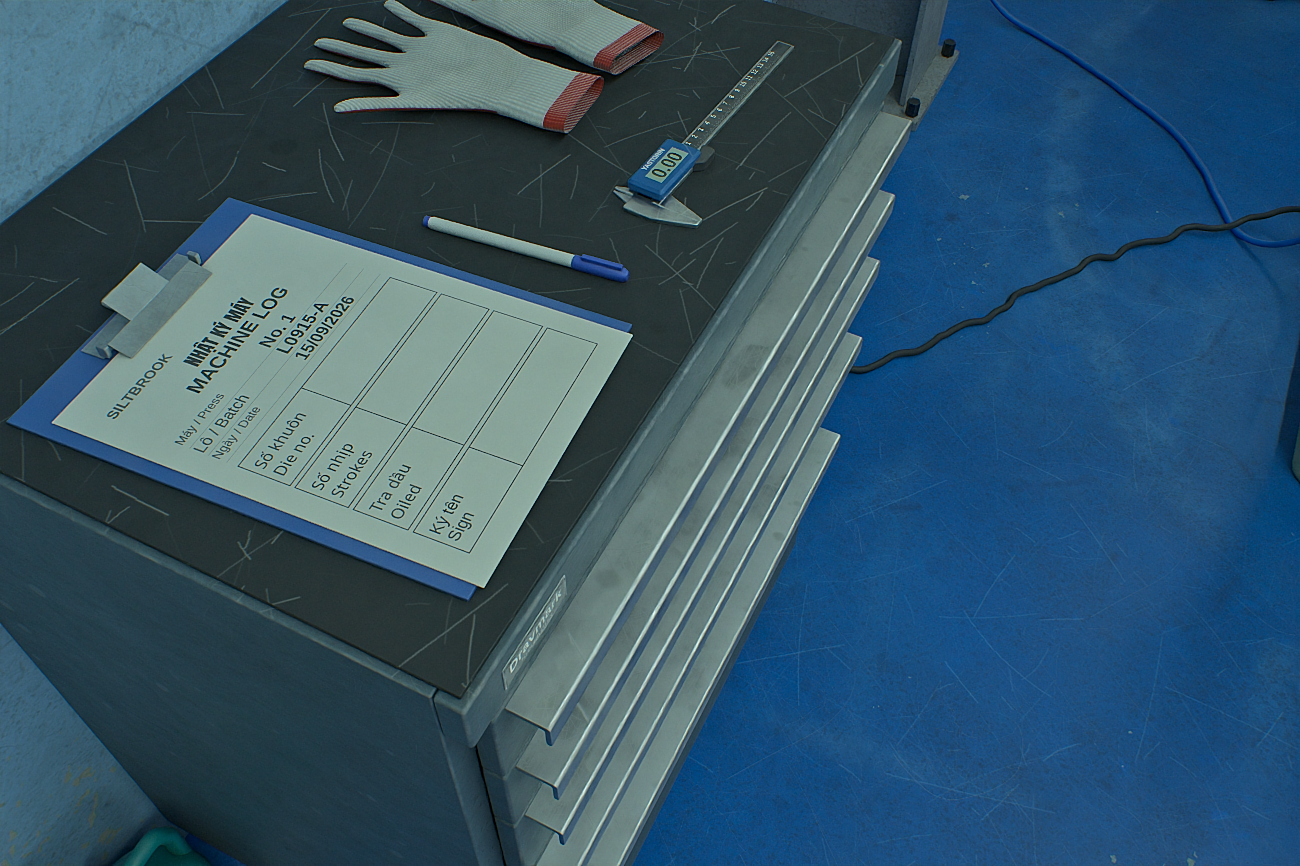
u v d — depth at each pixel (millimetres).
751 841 1419
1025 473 1776
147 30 908
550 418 724
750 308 855
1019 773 1479
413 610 642
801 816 1439
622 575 724
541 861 886
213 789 1074
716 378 827
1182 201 2178
